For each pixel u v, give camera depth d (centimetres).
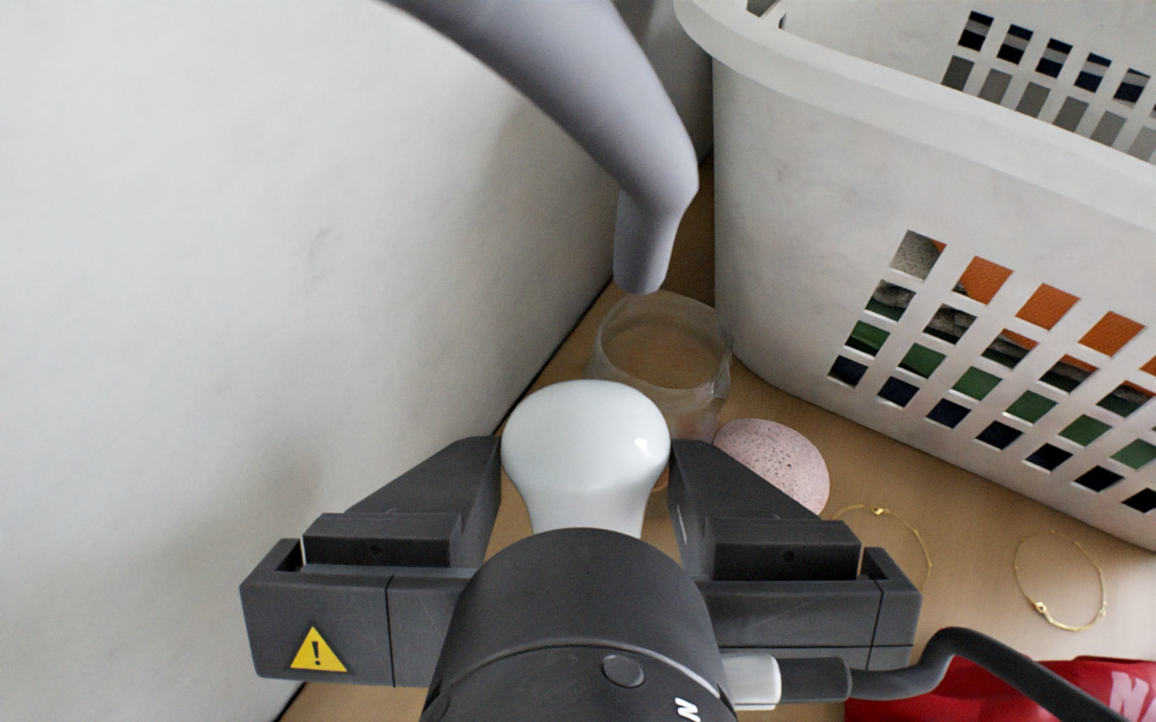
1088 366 38.8
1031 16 48.4
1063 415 35.3
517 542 13.3
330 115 20.4
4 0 10.7
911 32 53.5
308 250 22.1
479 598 12.1
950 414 44.8
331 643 14.0
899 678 12.7
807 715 34.2
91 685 20.0
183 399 19.6
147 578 20.9
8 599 16.0
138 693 22.4
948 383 38.2
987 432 44.1
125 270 16.1
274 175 19.4
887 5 52.8
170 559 21.6
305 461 26.8
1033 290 30.0
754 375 48.7
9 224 12.8
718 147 37.3
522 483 20.8
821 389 45.0
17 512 15.5
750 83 30.4
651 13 39.8
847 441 45.4
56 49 12.2
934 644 13.0
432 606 13.8
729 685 12.4
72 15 12.2
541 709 8.4
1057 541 41.2
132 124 14.6
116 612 20.1
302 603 13.8
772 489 19.1
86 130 13.6
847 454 44.7
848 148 29.3
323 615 13.8
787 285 38.6
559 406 20.8
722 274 44.9
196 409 20.3
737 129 33.5
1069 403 34.4
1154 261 25.5
